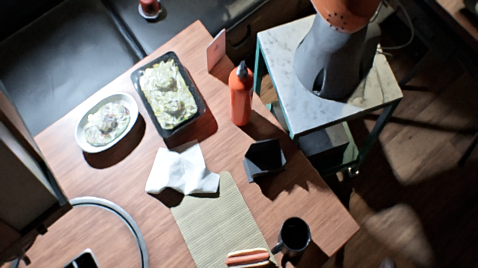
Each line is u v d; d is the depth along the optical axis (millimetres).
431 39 1842
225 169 1450
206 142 1483
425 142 2292
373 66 1613
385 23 2537
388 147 2282
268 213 1399
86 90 1864
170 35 1960
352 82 1544
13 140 628
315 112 1550
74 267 1349
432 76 2425
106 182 1435
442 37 1816
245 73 1302
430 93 2389
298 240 1365
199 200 1409
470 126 2322
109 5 2036
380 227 2140
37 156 728
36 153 721
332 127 1966
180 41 1620
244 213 1395
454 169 2241
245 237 1369
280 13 2296
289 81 1592
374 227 2140
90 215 1399
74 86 1870
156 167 1445
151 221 1391
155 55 1600
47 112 1828
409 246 2109
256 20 2177
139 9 1971
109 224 1389
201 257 1348
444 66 2446
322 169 2007
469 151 2147
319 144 1938
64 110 1832
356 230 1381
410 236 2125
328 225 1386
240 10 2011
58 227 1386
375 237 2123
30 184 640
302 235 1370
